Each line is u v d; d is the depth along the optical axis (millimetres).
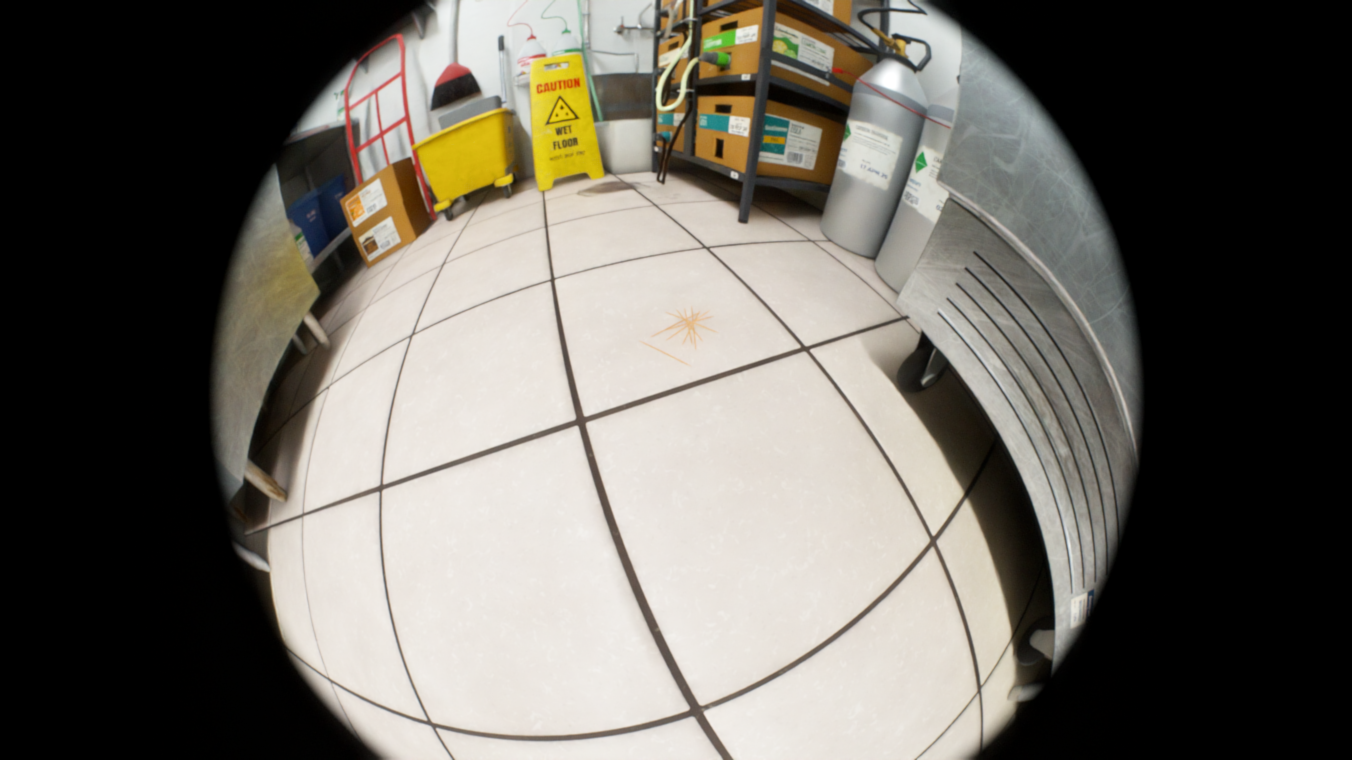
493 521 226
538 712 120
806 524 238
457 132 497
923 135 246
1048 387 94
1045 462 98
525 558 210
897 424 304
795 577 209
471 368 335
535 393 315
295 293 188
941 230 162
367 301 485
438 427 280
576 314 397
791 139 474
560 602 191
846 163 447
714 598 201
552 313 399
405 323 403
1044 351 93
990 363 158
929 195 309
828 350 372
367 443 251
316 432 240
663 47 469
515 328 381
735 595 202
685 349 360
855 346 382
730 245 546
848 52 233
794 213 733
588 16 414
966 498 237
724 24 255
